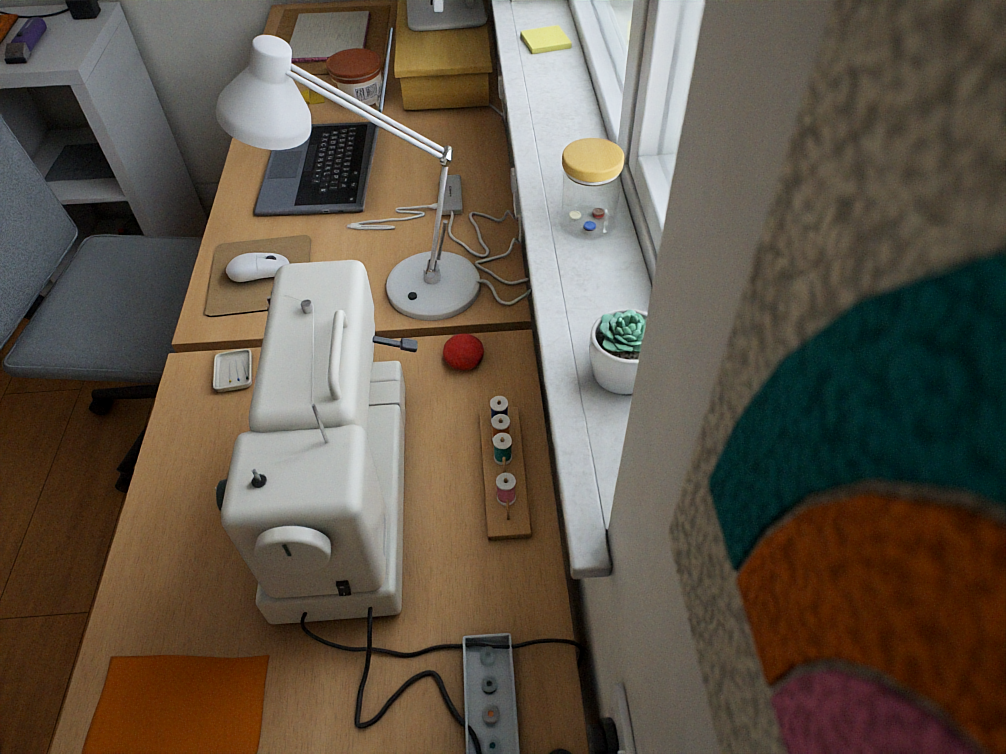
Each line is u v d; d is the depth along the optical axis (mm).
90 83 1889
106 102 1968
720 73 327
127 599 968
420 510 1045
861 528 190
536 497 1055
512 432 1114
